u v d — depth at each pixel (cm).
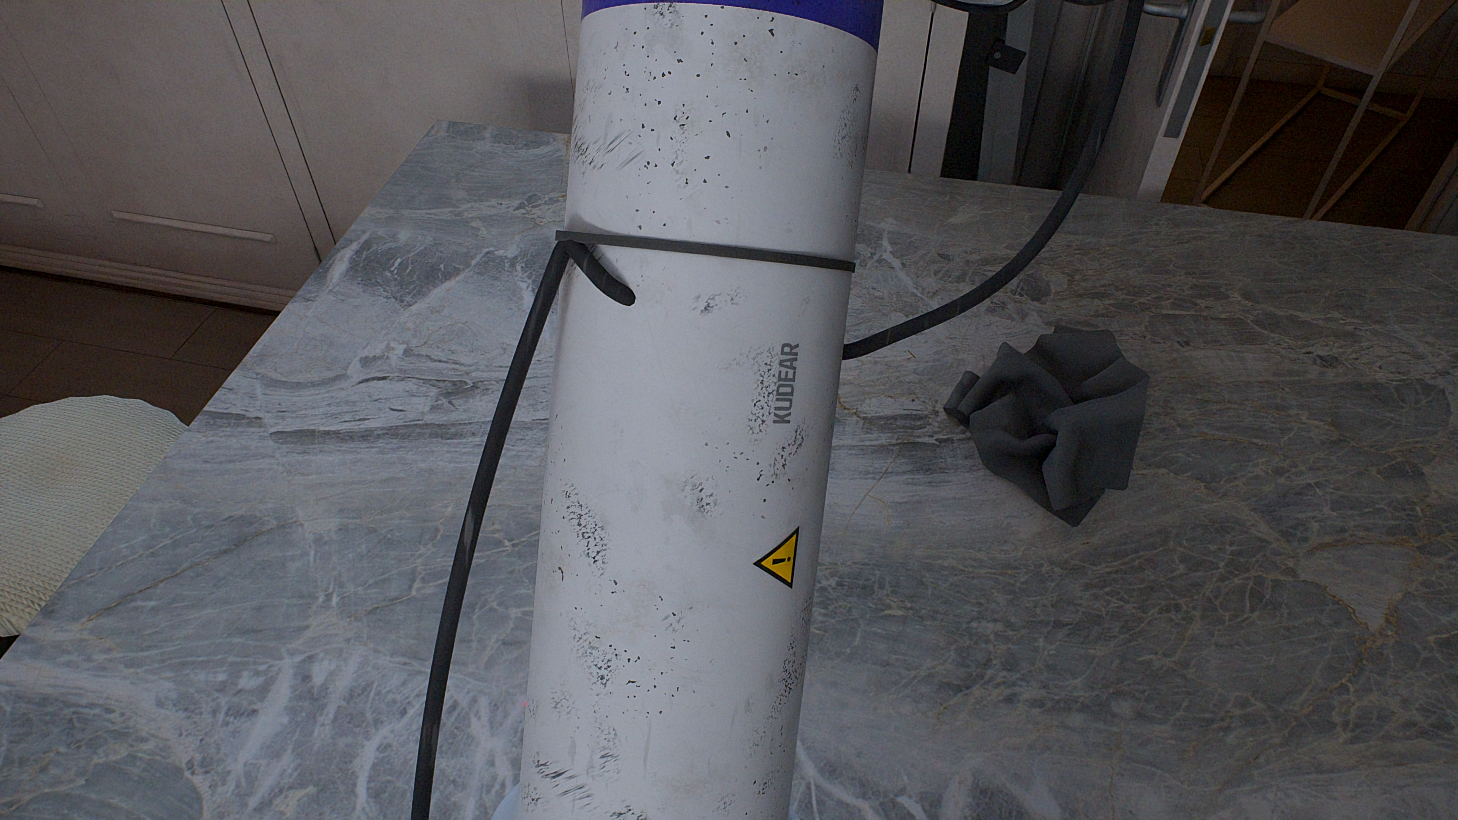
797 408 40.4
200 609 93.3
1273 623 91.8
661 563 39.5
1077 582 95.0
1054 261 129.6
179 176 222.0
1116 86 48.6
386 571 96.2
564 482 41.5
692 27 37.0
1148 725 84.8
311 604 93.6
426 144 150.2
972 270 128.4
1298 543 98.1
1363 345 118.1
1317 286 125.8
